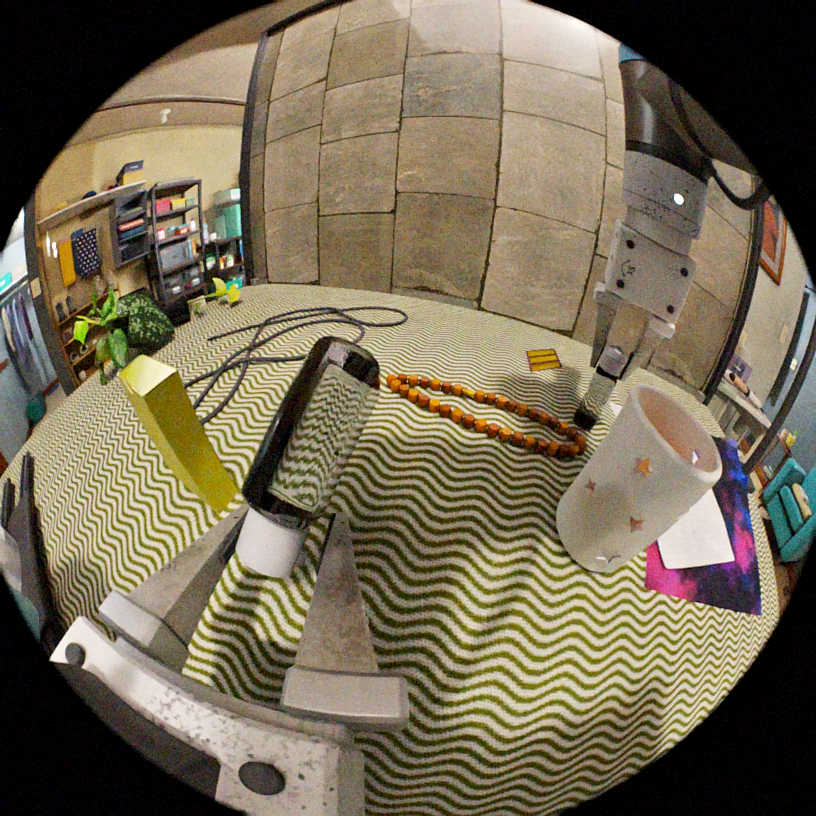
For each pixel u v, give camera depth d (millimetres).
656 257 95
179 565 53
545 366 305
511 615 104
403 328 360
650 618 80
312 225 452
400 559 131
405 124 268
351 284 510
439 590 118
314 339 324
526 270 370
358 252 462
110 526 102
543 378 284
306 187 398
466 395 248
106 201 571
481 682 77
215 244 1673
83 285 838
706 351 258
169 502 134
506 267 381
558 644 86
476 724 57
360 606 54
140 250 1113
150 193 897
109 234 866
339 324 363
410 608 110
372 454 188
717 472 56
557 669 75
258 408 218
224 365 257
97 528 95
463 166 297
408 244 420
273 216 461
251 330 351
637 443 85
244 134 307
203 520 131
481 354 315
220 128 1158
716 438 199
